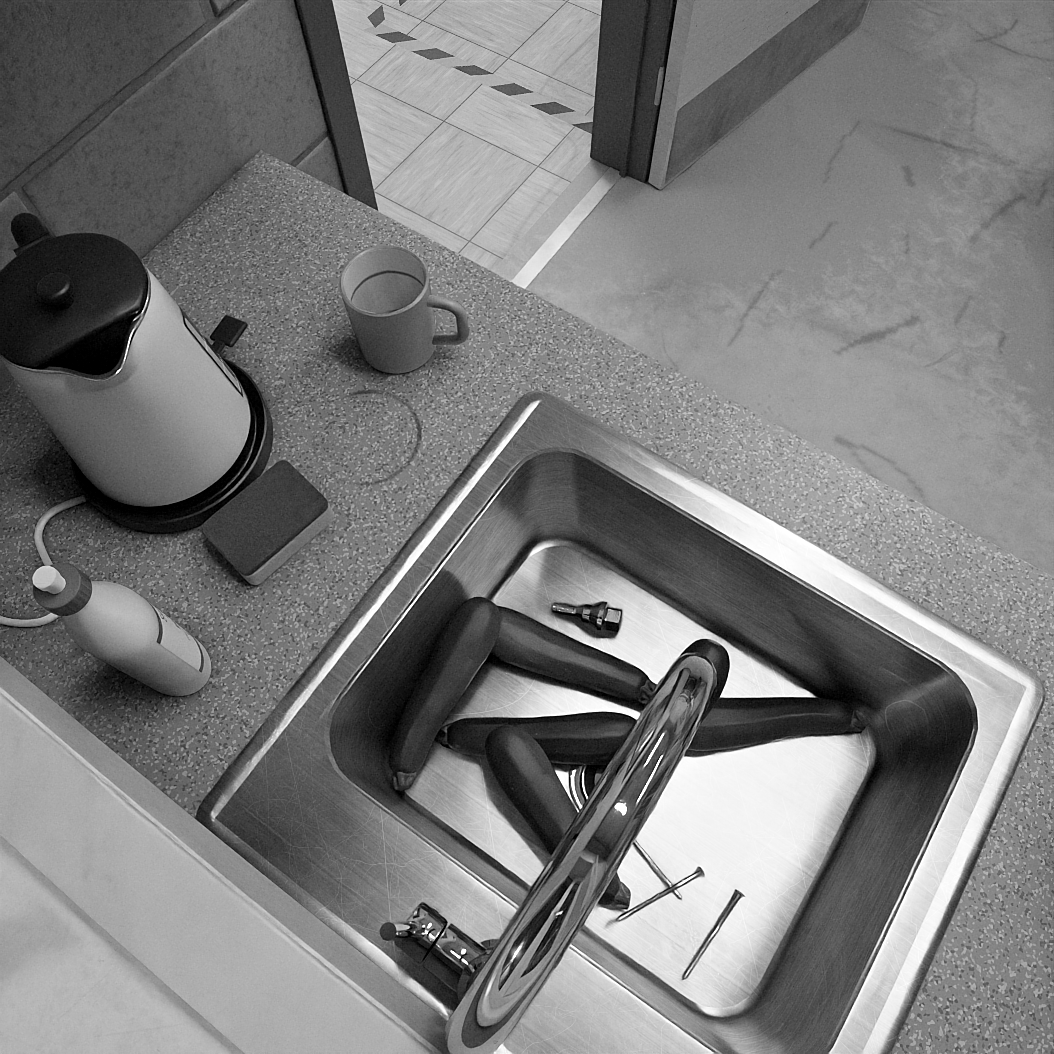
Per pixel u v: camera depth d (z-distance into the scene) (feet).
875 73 7.470
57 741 1.431
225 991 1.256
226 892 1.314
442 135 7.181
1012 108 7.284
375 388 2.644
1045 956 1.965
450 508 2.459
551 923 0.969
